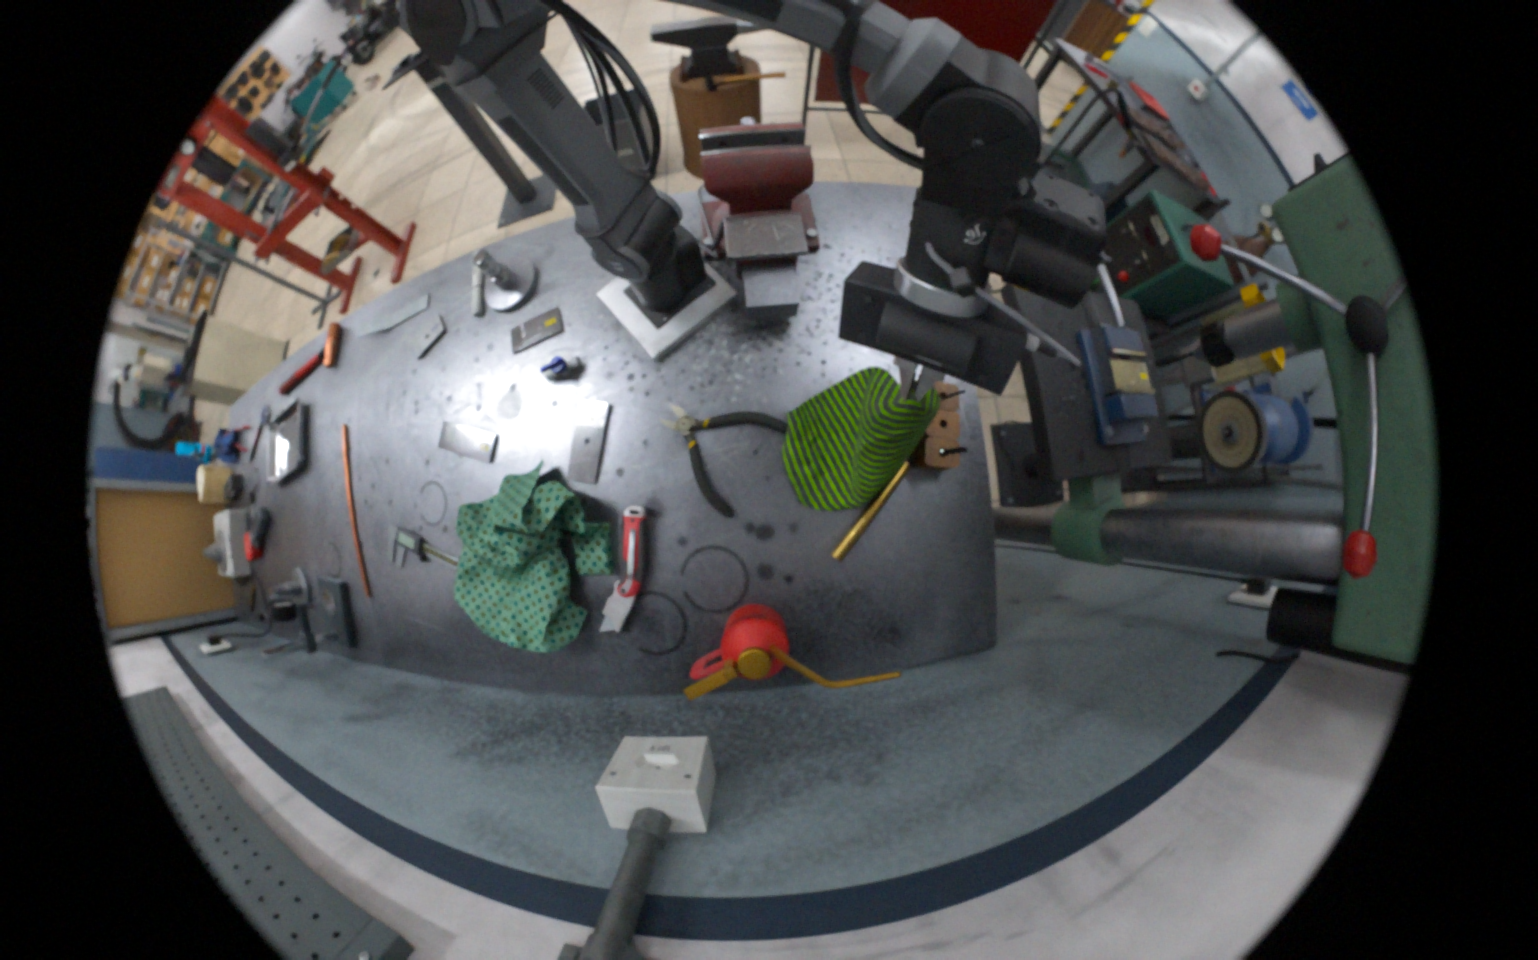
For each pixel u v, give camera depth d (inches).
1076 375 16.48
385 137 57.20
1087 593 21.72
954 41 2.93
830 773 10.92
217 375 30.47
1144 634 13.50
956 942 3.65
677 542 18.05
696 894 6.08
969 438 18.30
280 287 55.22
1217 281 23.33
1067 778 7.38
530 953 3.36
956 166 4.98
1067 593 22.94
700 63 33.20
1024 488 53.02
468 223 55.22
